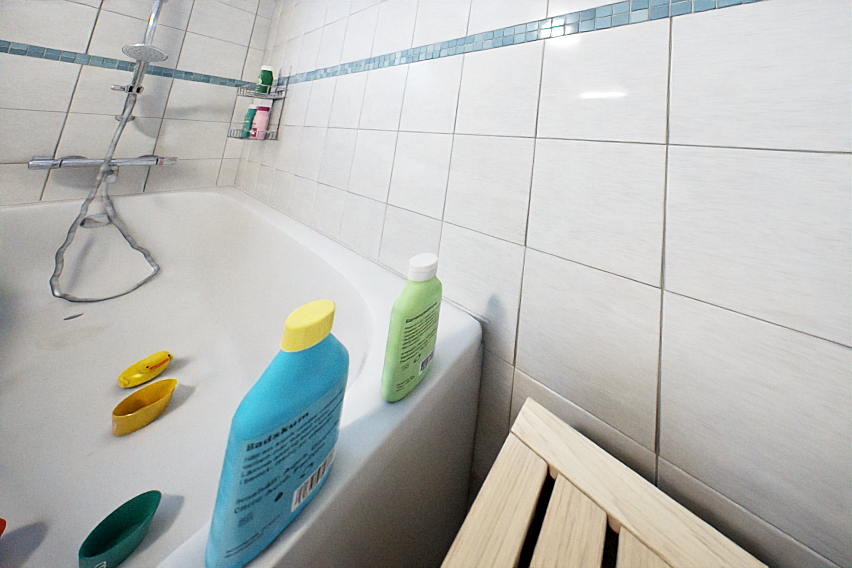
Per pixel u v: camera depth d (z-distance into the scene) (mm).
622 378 313
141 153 1025
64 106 886
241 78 1271
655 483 285
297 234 717
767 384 251
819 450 229
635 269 323
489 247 441
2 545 344
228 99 1233
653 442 289
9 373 569
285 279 664
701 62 321
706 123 308
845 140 249
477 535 181
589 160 374
